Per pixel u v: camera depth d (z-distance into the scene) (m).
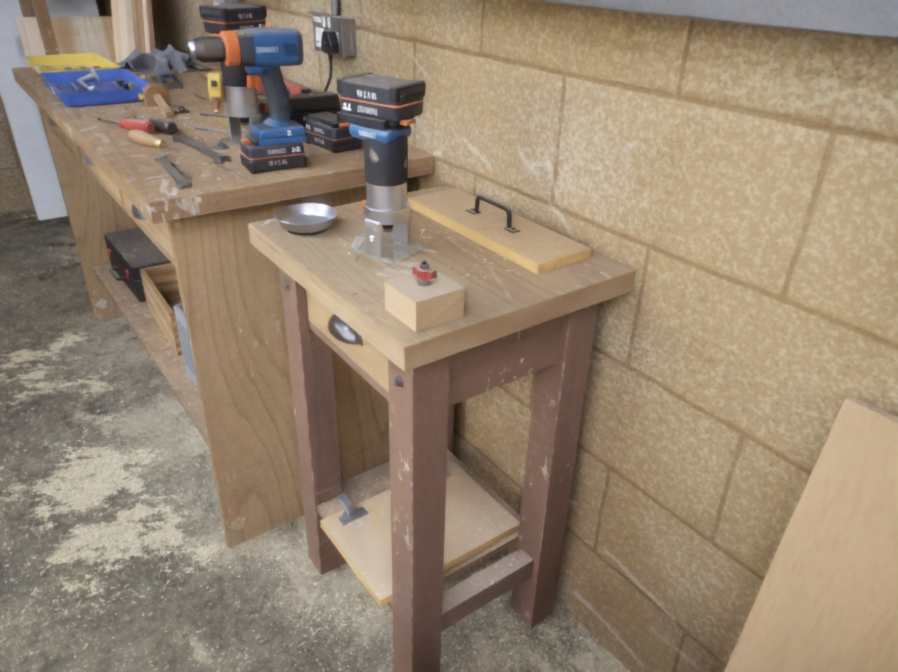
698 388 1.090
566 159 1.188
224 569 1.641
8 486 1.865
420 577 1.192
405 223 1.168
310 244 1.184
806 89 0.838
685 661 1.292
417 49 1.452
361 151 1.521
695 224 1.013
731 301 0.999
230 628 1.504
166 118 1.730
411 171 1.488
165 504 1.821
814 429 0.950
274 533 1.742
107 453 1.992
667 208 1.045
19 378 2.312
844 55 0.795
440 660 1.347
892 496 0.825
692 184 0.999
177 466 1.951
